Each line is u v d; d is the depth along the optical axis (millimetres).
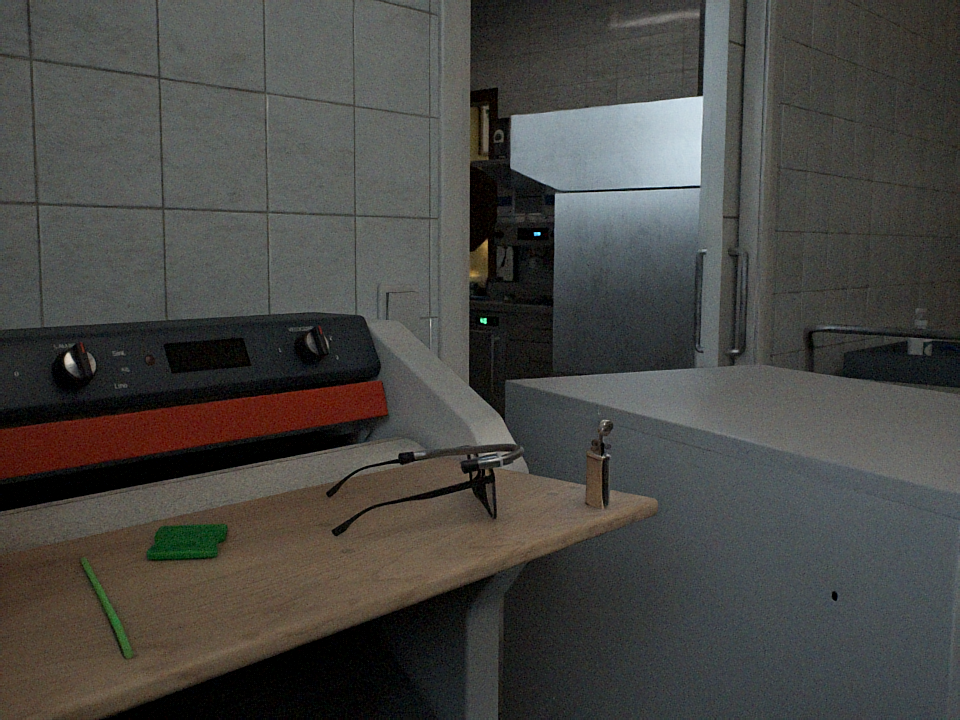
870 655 1141
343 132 1405
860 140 2808
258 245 1313
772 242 2418
